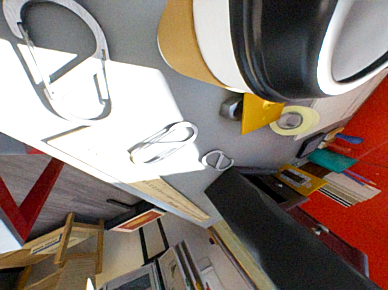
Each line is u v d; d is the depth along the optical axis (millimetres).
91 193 1178
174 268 878
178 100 127
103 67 85
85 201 1213
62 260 933
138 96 110
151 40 90
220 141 198
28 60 74
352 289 125
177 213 320
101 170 138
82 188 1099
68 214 1219
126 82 100
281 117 198
